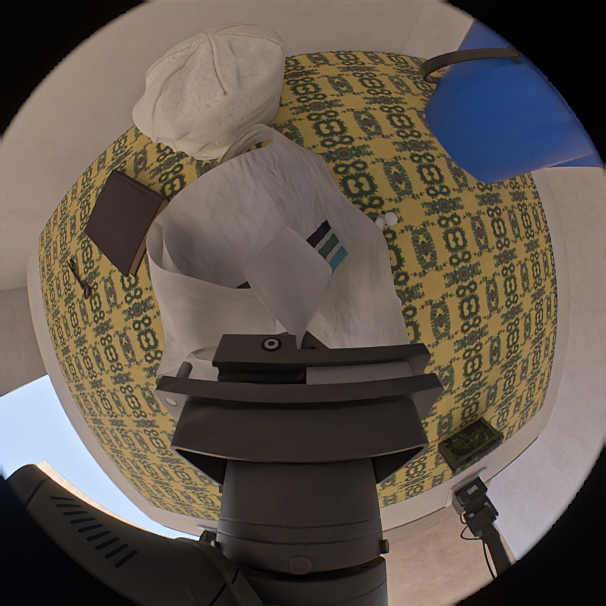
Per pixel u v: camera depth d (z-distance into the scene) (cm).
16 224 26.5
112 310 31.0
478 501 24.0
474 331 27.8
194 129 15.8
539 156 8.5
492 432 24.0
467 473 32.6
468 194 24.8
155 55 17.1
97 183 27.8
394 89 22.5
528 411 29.3
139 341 31.3
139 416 34.0
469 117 13.8
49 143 17.1
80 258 30.2
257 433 5.5
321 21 19.2
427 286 27.5
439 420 30.3
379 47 29.5
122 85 20.8
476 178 24.0
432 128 22.8
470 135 16.4
